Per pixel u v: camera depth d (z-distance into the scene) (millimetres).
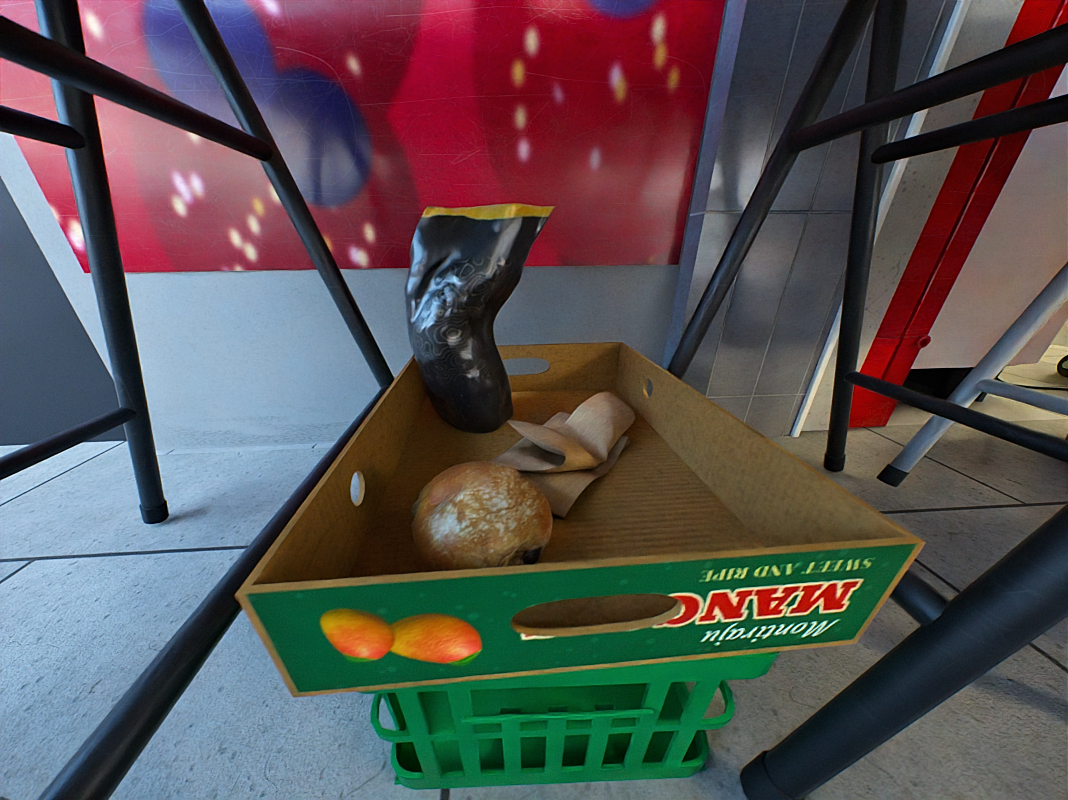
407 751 283
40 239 558
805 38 476
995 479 619
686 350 455
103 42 464
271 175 382
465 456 374
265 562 155
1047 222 738
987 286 791
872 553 163
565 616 209
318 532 199
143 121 502
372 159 541
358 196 561
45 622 390
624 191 583
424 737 226
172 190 540
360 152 536
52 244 562
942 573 440
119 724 140
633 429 427
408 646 164
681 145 560
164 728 301
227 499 584
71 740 294
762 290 624
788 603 175
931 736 293
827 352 678
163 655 164
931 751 284
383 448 320
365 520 270
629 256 628
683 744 243
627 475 340
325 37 477
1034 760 279
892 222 606
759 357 681
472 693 320
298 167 539
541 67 506
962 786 266
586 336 690
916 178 578
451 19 478
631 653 183
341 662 166
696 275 605
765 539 256
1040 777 270
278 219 567
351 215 571
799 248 596
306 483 285
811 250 599
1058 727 298
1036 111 289
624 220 602
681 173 577
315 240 415
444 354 364
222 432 728
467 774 256
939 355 861
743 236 399
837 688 326
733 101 501
